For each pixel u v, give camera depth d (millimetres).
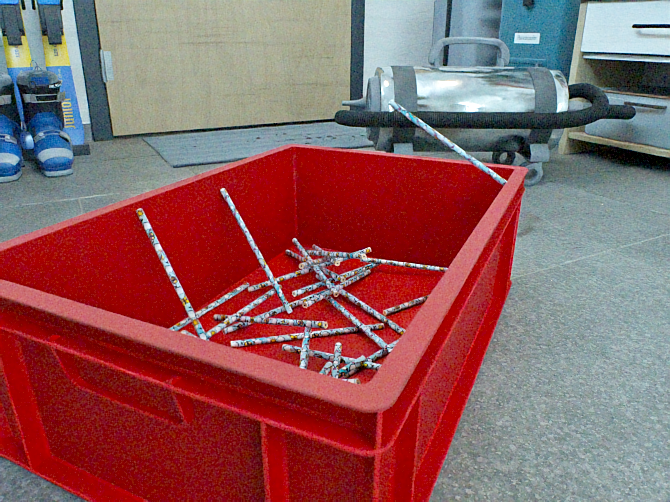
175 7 1739
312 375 267
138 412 350
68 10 1610
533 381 541
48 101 1332
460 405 495
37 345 376
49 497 400
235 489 334
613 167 1441
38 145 1339
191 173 1351
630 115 1288
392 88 1172
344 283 696
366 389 256
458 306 390
